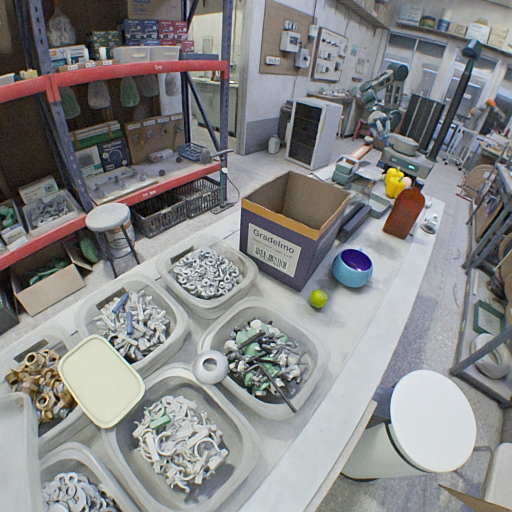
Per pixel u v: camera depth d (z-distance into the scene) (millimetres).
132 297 476
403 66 1035
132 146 1829
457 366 1200
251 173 2913
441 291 1759
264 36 2380
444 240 2317
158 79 1876
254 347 416
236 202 2376
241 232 597
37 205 1284
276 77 2935
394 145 1293
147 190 1638
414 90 4515
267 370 394
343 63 3897
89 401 308
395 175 1072
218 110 3819
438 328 1498
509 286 1224
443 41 3645
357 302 591
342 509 780
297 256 535
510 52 2797
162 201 2286
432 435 522
